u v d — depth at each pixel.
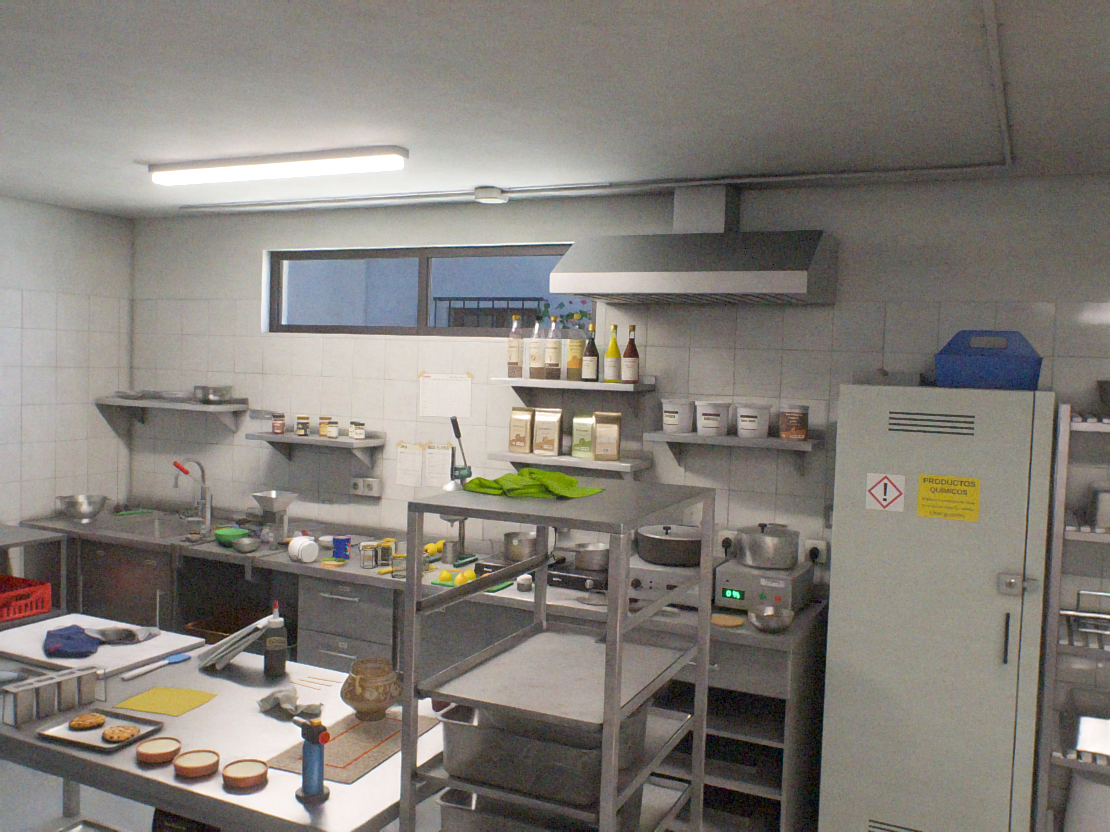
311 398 5.219
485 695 1.968
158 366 5.707
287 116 3.138
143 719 2.467
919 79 2.518
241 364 5.428
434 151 3.596
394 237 4.961
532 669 2.144
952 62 2.372
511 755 1.905
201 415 5.571
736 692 4.041
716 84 2.623
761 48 2.316
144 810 3.918
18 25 2.330
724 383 4.227
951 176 3.733
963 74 2.463
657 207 4.342
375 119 3.139
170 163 3.996
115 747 2.295
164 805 2.197
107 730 2.371
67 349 5.417
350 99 2.904
